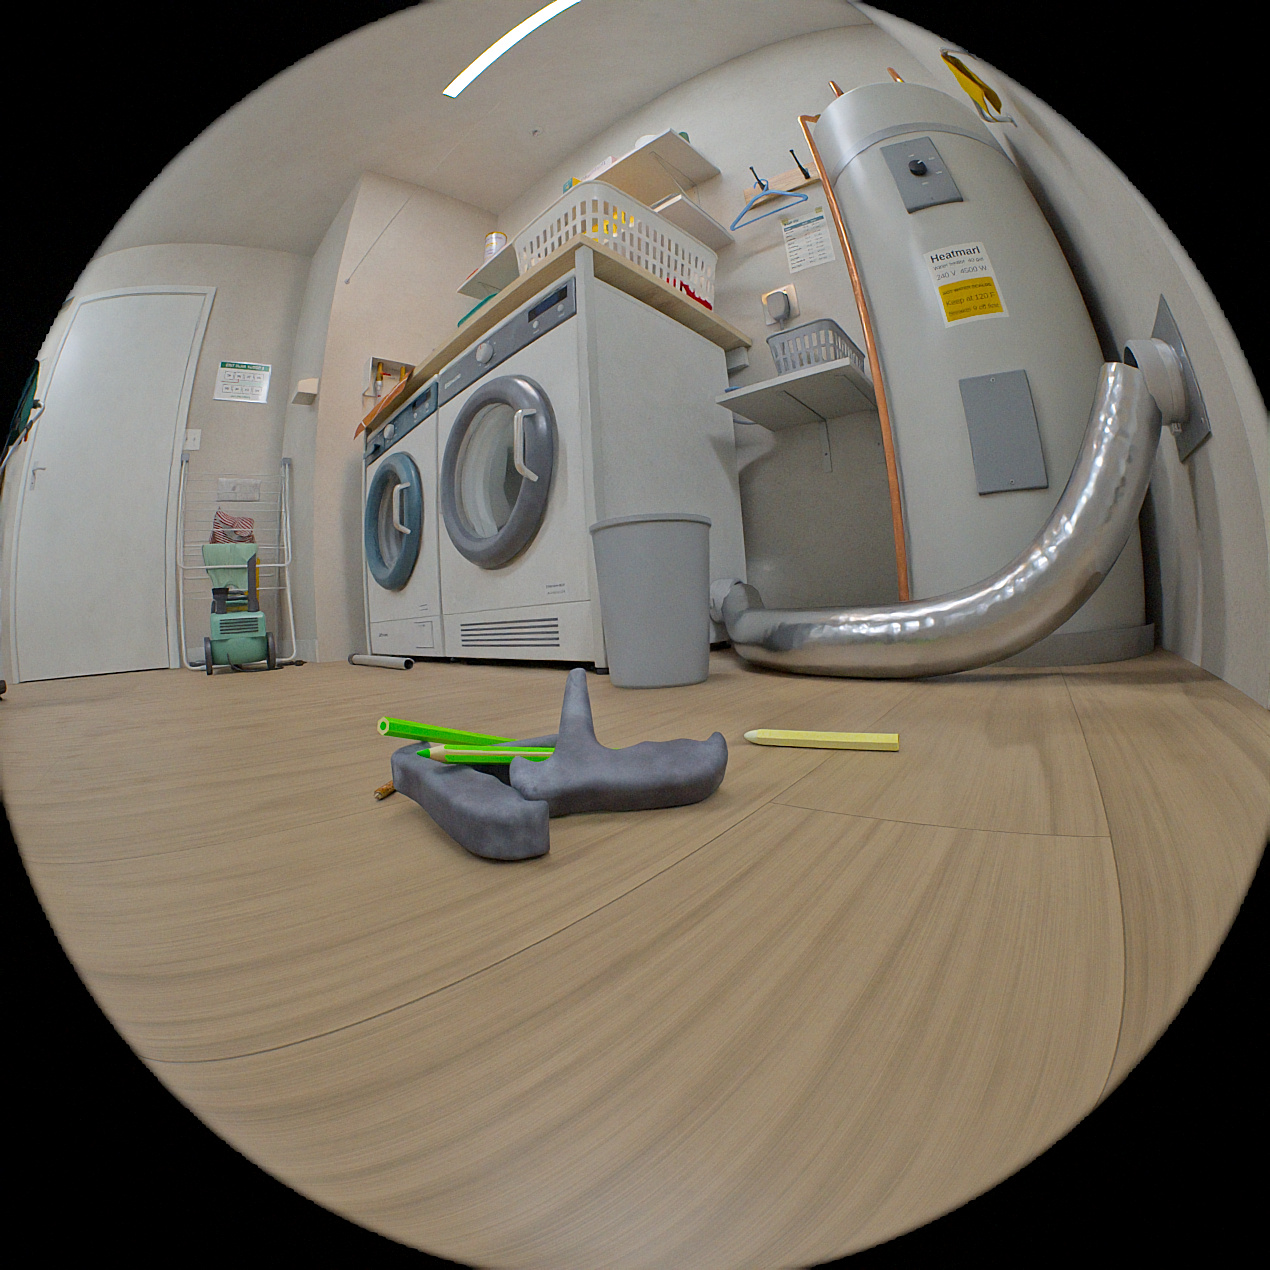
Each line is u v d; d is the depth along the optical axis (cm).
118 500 159.8
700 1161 6.6
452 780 24.0
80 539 143.5
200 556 197.2
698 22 100.3
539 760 29.6
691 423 121.2
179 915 13.2
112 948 8.8
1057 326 54.2
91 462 143.8
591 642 96.0
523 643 110.4
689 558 72.1
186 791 27.9
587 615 96.3
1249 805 10.3
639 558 70.7
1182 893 9.2
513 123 161.2
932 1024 9.4
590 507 92.8
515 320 107.0
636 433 106.0
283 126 110.1
